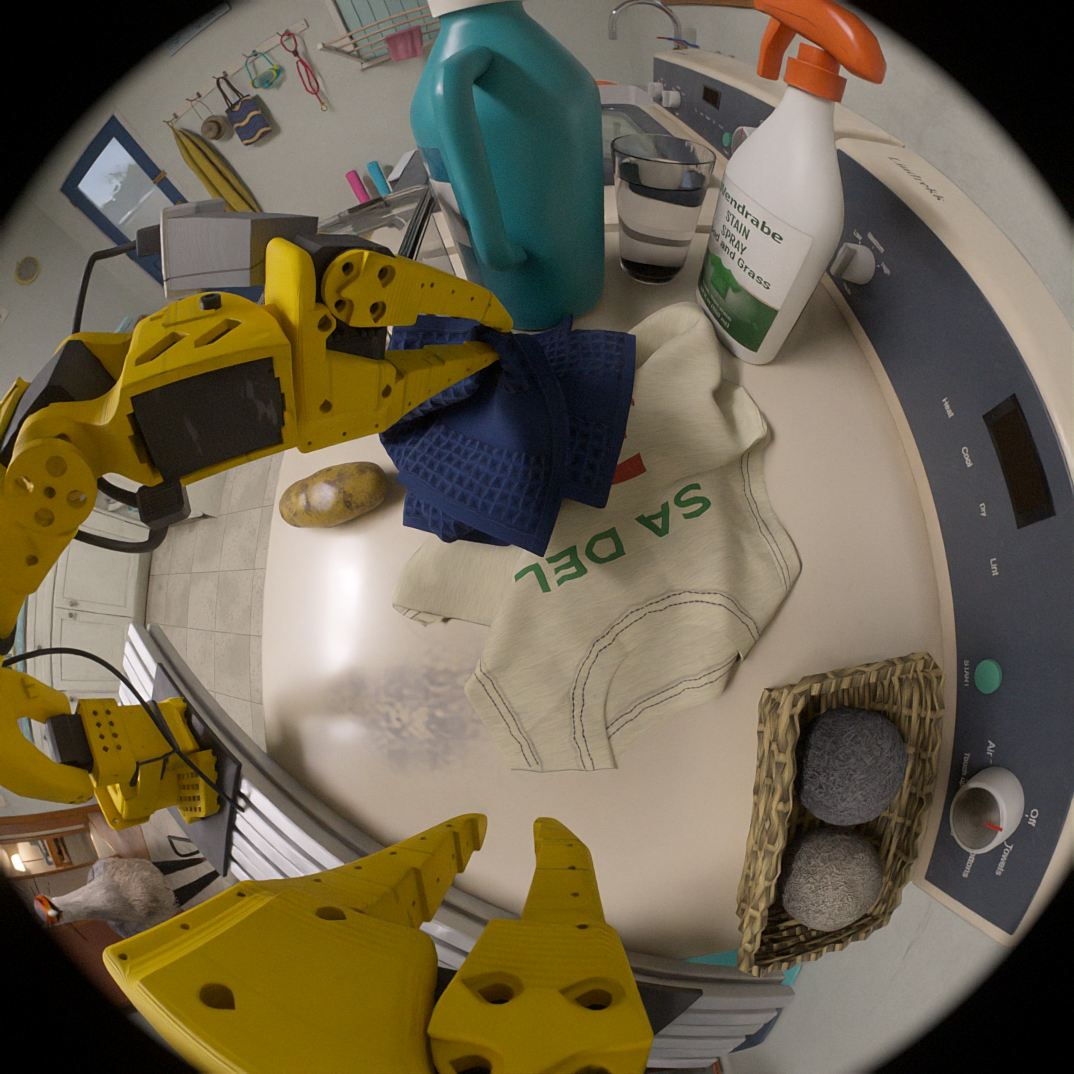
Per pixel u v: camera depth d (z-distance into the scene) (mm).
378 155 1137
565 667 204
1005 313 69
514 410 167
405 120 965
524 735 200
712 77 207
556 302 237
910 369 172
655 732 193
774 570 191
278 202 1222
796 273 145
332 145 994
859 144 110
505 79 82
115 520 1191
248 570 1340
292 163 1012
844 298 222
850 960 216
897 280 151
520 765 197
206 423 55
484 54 66
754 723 184
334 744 217
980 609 129
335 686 226
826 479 209
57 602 791
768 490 214
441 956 135
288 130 804
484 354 137
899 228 122
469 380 170
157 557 1501
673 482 207
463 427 212
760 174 113
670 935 152
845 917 82
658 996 105
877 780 103
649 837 176
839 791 113
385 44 498
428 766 206
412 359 121
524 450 179
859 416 214
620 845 178
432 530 202
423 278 81
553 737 198
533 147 120
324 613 240
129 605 1275
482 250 153
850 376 223
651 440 199
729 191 142
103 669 1023
